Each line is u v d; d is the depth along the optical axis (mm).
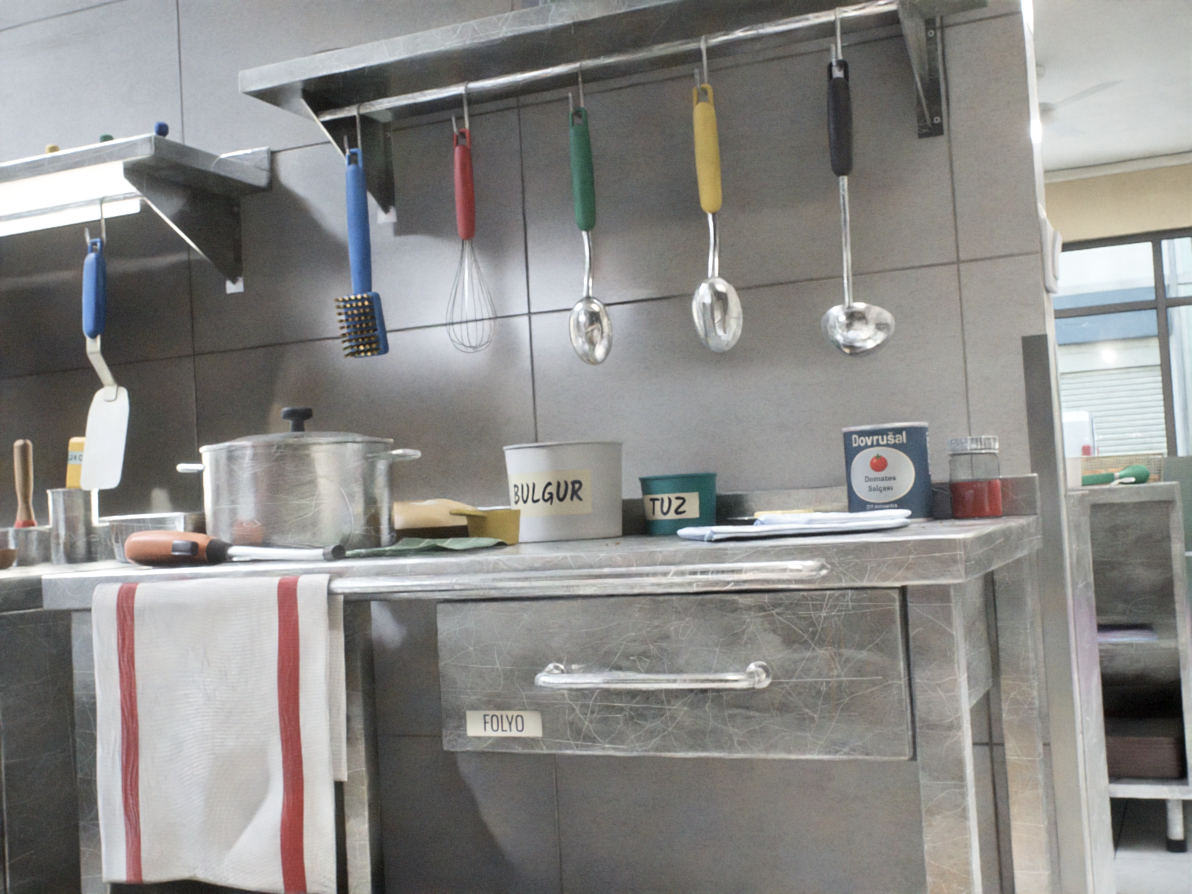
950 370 1741
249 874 1339
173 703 1383
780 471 1827
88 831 1529
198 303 2213
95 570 1690
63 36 2337
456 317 2025
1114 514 4119
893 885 1758
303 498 1581
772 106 1840
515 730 1325
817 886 1797
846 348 1584
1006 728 1634
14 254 2372
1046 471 1691
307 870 1315
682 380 1884
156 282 2248
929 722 1167
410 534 1798
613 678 1234
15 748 1558
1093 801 2059
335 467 1597
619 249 1924
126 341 2271
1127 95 7200
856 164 1794
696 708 1253
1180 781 3397
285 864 1319
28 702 1580
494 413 1997
